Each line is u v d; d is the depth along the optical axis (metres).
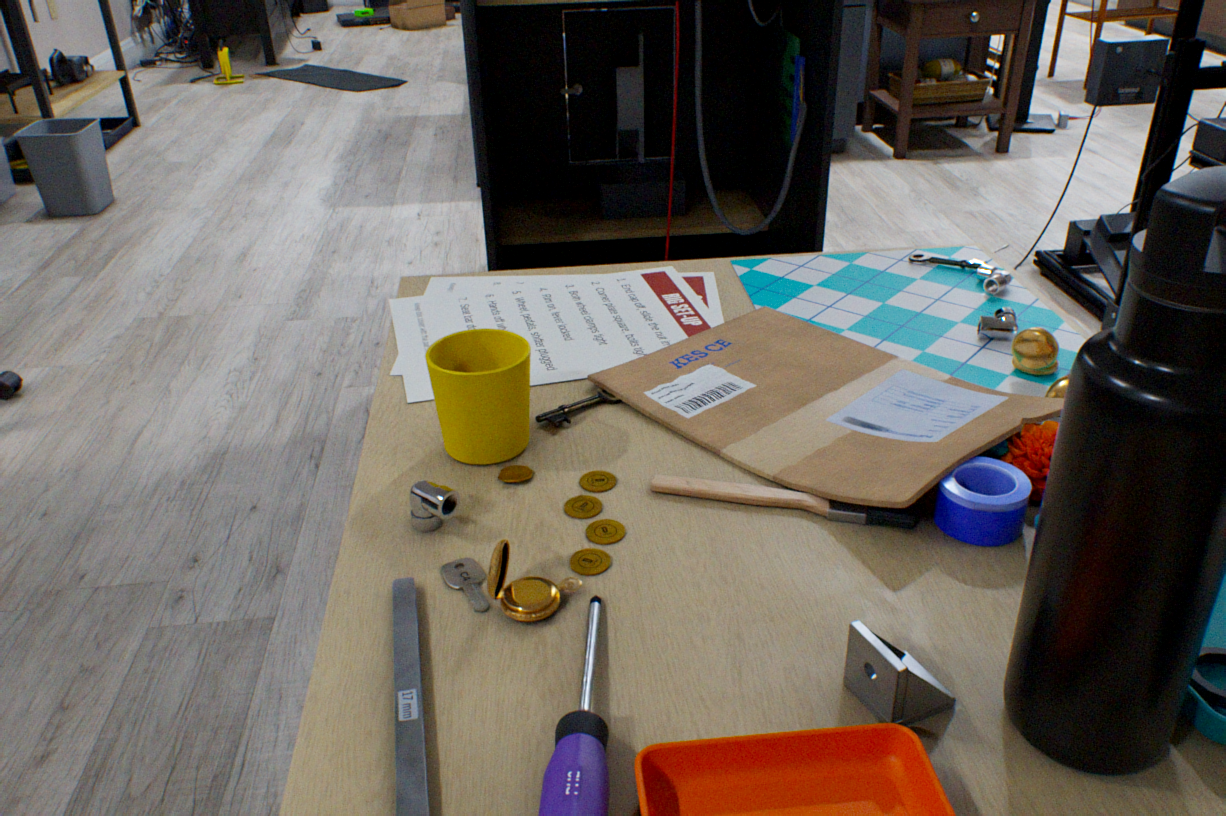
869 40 4.215
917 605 0.581
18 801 1.401
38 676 1.606
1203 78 2.208
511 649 0.556
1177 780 0.474
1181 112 2.239
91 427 2.278
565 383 0.823
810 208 2.046
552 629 0.569
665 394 0.792
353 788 0.478
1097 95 2.672
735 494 0.668
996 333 0.864
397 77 5.468
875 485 0.646
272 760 1.448
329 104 4.952
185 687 1.576
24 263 3.165
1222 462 0.389
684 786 0.470
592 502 0.673
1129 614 0.428
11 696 1.571
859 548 0.627
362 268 3.079
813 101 1.977
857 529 0.644
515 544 0.638
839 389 0.793
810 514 0.659
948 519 0.632
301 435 2.227
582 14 2.408
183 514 1.977
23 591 1.788
